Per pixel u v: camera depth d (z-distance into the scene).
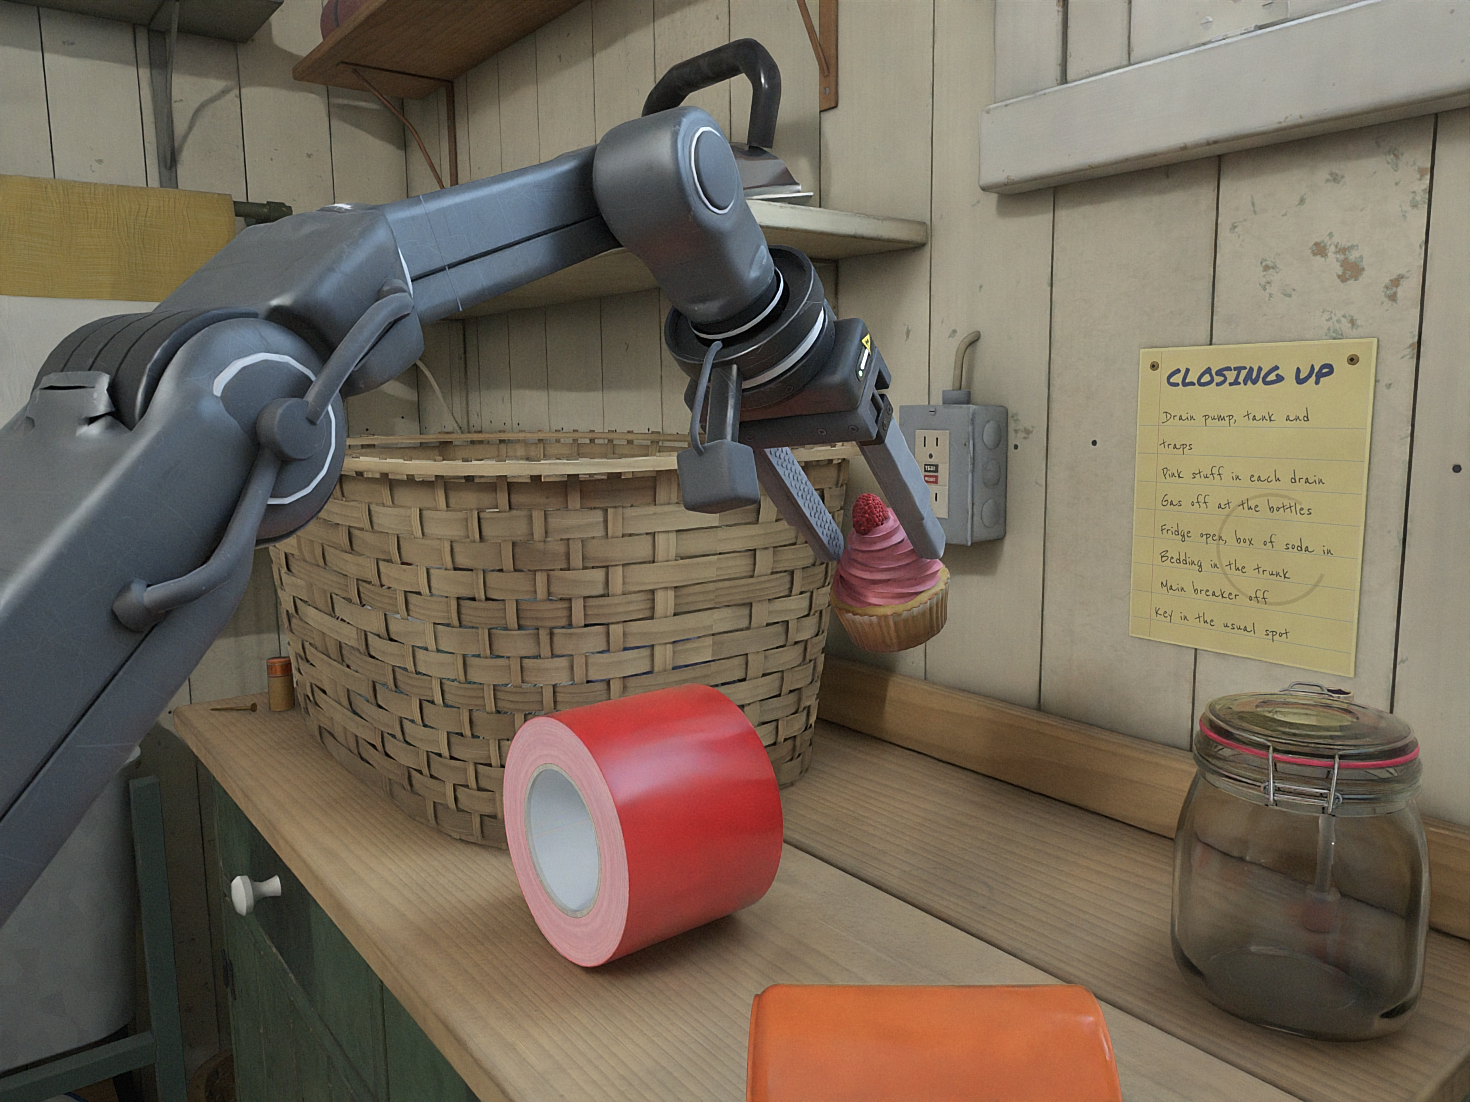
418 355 0.313
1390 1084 0.467
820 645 0.829
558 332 1.377
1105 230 0.744
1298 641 0.662
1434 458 0.596
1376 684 0.631
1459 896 0.585
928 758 0.893
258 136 1.588
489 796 0.715
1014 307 0.810
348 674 0.818
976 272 0.836
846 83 0.928
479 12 1.282
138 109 1.492
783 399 0.452
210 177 1.555
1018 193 0.798
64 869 1.058
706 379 0.414
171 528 0.243
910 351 0.898
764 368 0.431
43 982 1.063
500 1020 0.523
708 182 0.386
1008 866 0.687
